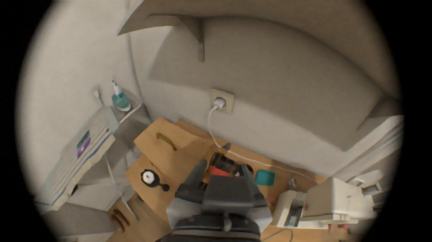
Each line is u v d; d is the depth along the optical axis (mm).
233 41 216
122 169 697
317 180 218
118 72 477
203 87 369
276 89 232
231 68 272
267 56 194
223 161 169
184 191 73
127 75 563
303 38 100
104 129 282
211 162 171
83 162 136
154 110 753
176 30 261
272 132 315
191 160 294
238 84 291
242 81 279
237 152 428
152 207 227
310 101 177
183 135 366
